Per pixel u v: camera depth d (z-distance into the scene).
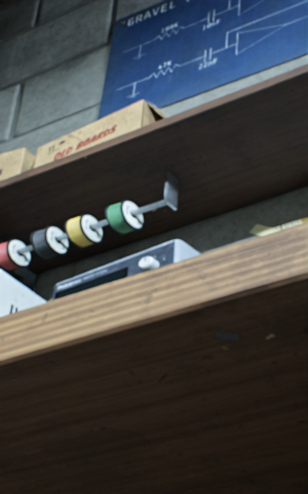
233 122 1.387
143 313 0.485
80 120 1.945
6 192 1.526
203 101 1.773
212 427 0.566
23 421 0.568
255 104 1.358
